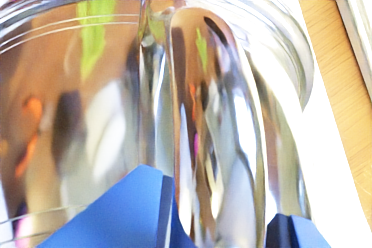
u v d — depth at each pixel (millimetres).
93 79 145
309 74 201
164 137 135
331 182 478
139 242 78
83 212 80
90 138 134
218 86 78
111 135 134
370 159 574
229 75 79
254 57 166
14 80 152
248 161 73
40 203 127
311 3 452
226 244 70
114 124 136
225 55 82
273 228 98
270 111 155
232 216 70
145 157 131
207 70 80
